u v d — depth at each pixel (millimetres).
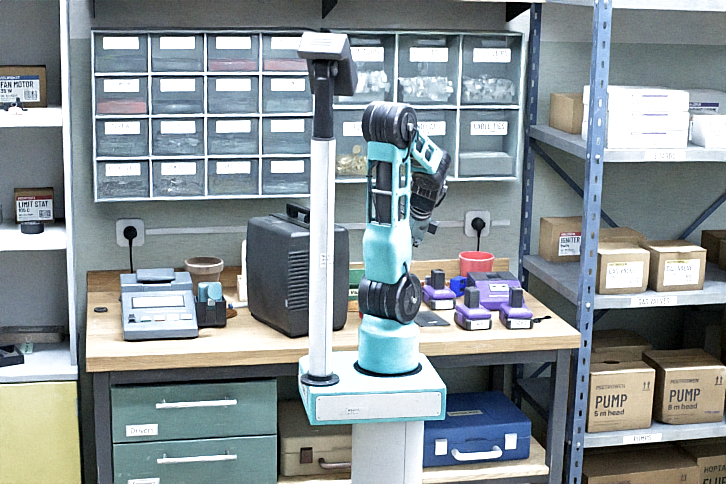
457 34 3410
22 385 3138
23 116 3061
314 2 3451
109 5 3329
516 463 3328
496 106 3484
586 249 3221
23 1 3249
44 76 3228
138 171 3285
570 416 3358
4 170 3343
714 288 3394
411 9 3516
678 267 3336
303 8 3448
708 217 3883
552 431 3270
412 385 2692
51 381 3161
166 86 3249
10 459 3176
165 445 3029
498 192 3706
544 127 3604
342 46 2502
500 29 3588
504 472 3272
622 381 3378
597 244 3225
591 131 3156
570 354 3520
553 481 3307
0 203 3362
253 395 3049
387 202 2682
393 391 2673
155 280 3208
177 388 3001
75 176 3418
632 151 3189
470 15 3558
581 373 3304
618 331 3769
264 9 3425
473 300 3221
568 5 3616
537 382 3806
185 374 3012
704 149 3249
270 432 3082
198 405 2978
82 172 3420
